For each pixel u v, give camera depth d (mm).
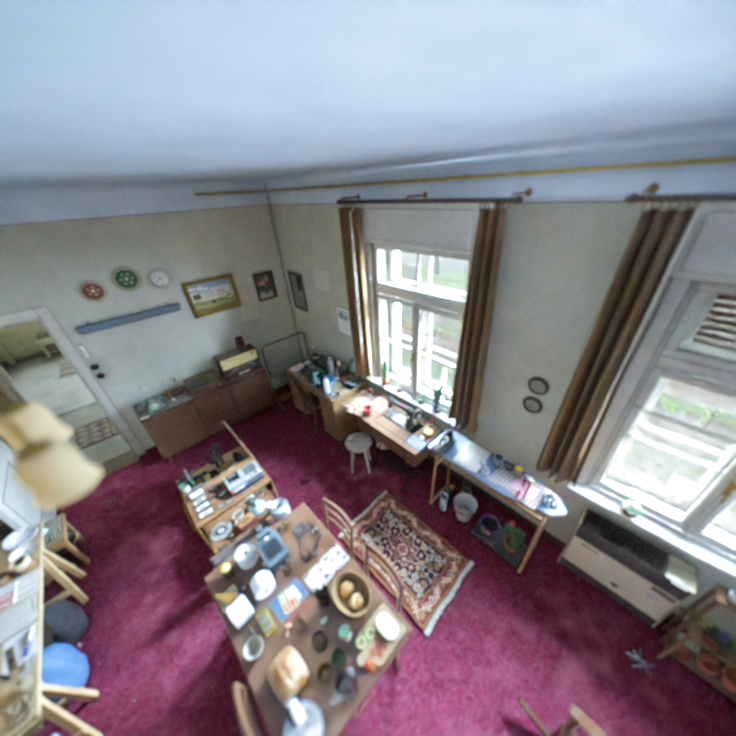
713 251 1318
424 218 2281
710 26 414
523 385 2388
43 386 5748
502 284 2173
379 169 2517
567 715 1924
